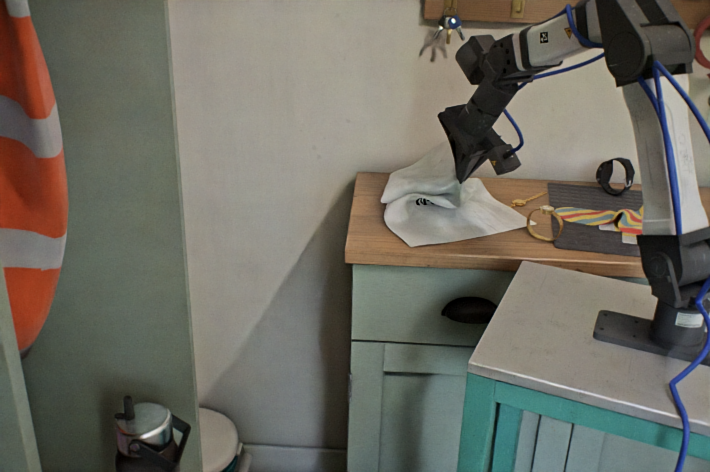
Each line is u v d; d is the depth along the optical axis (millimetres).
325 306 1746
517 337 972
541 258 1224
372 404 1376
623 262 1219
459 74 1503
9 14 794
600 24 925
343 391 1845
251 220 1663
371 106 1540
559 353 941
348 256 1238
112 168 1022
